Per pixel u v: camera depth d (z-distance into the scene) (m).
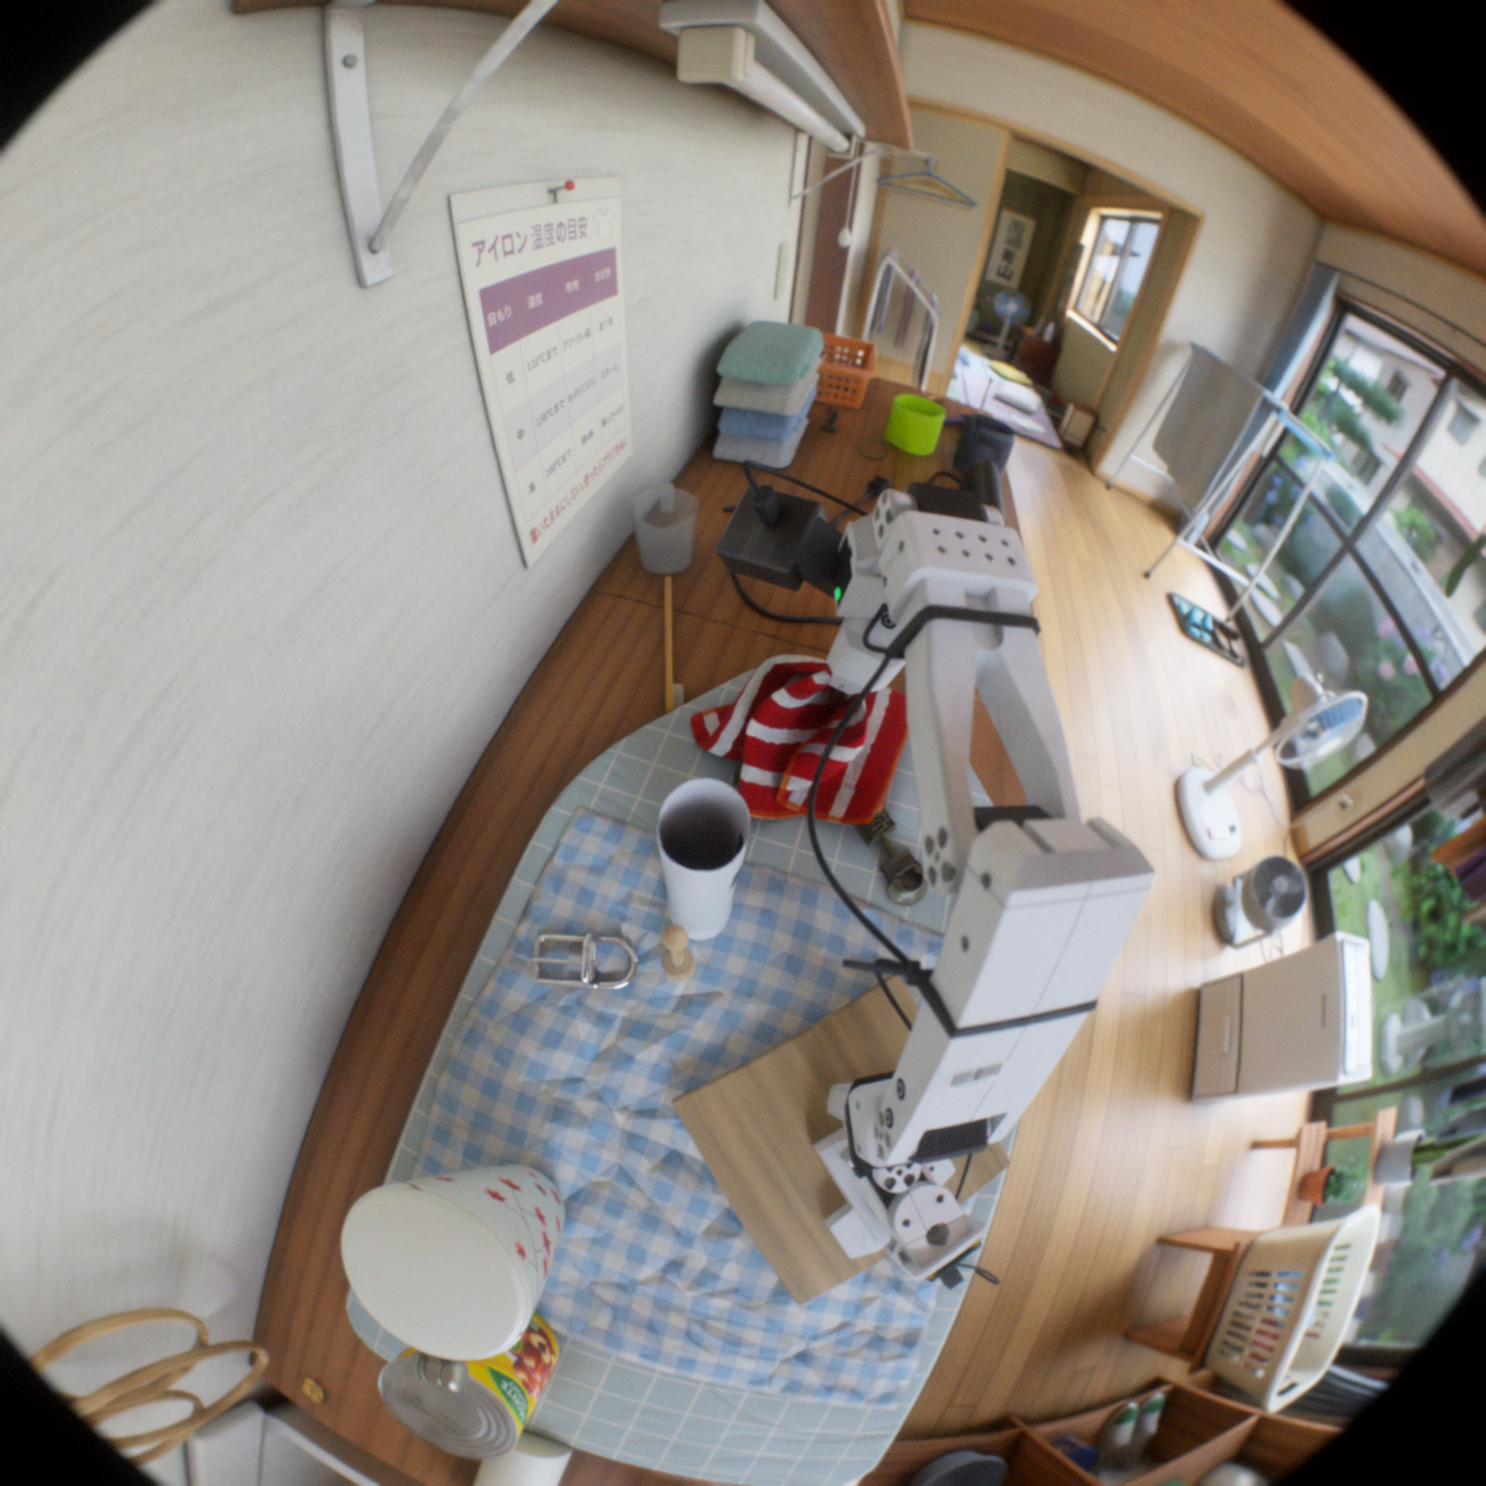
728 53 0.121
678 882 0.225
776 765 0.390
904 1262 0.170
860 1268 0.206
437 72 0.089
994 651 0.165
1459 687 0.456
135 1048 0.120
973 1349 0.535
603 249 0.306
